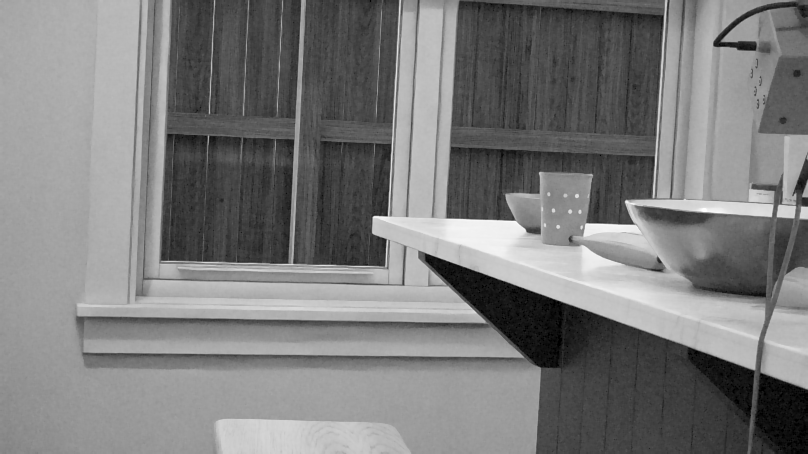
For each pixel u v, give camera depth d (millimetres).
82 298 3714
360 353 3880
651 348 2382
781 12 1352
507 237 2442
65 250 3695
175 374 3785
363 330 3877
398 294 4022
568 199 2331
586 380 2611
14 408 3695
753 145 4125
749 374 1753
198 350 3777
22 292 3678
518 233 2531
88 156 3691
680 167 4193
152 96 3835
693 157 4155
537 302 2710
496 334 3966
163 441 3791
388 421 3931
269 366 3843
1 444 3694
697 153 4134
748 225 1734
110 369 3745
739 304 1721
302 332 3838
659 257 1874
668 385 2324
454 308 3952
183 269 3872
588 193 2349
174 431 3796
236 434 2251
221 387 3816
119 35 3667
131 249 3734
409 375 3936
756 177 4135
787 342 1443
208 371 3805
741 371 1750
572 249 2292
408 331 3907
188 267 3885
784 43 1326
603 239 2116
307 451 2168
